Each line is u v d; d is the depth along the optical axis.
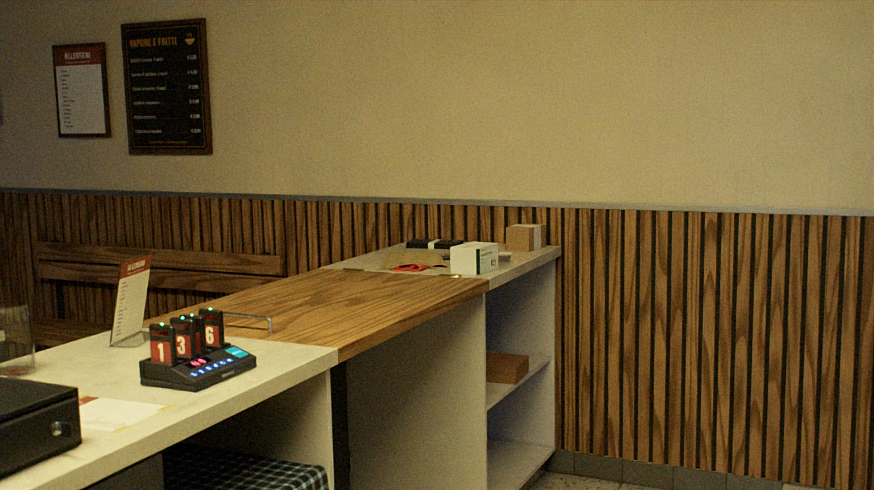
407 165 3.988
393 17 3.920
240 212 4.397
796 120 3.308
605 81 3.578
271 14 4.173
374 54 3.982
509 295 3.835
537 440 3.871
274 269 4.278
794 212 3.348
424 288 2.903
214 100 4.370
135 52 4.498
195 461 2.289
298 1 4.105
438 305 2.698
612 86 3.569
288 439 2.278
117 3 4.536
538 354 3.816
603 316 3.704
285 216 4.296
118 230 4.726
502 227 3.835
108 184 4.720
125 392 1.880
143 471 1.629
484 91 3.793
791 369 3.426
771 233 3.401
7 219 5.054
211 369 1.925
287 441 2.280
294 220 4.272
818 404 3.414
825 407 3.394
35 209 4.957
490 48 3.757
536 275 3.772
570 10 3.598
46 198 4.909
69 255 4.815
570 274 3.738
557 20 3.625
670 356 3.611
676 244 3.542
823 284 3.350
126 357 2.151
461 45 3.808
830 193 3.294
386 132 4.009
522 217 3.791
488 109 3.796
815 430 3.431
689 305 3.553
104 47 4.591
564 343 3.801
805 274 3.371
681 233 3.529
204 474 2.205
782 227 3.372
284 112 4.215
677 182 3.515
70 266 4.823
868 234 3.255
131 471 1.602
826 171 3.290
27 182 4.960
